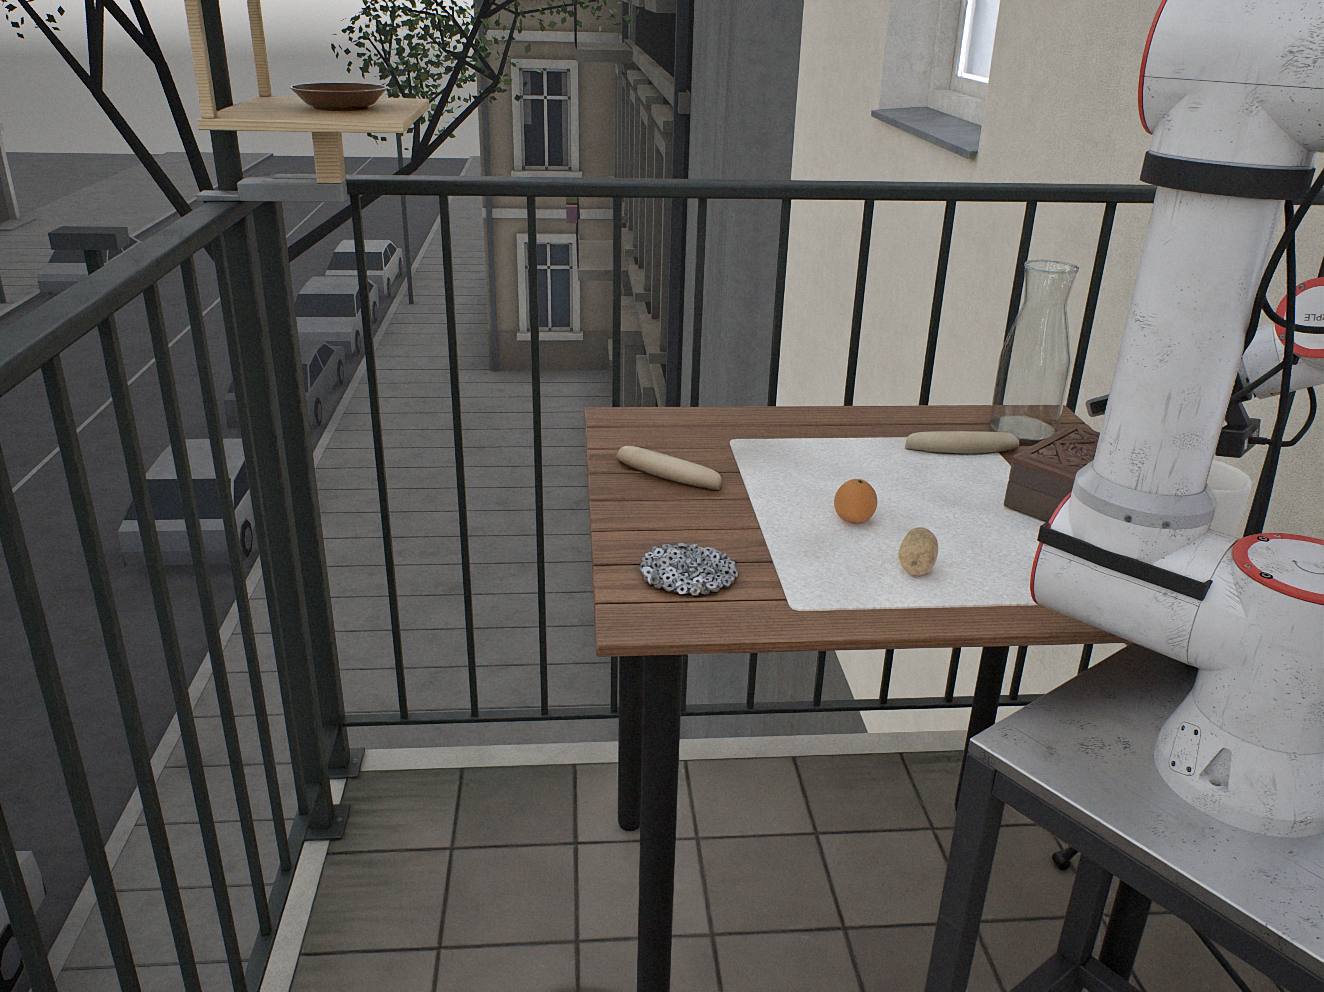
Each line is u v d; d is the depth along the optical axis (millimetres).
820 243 5554
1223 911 824
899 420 1542
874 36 4541
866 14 4656
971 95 4190
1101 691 1060
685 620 1043
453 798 1855
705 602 1074
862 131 4743
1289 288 879
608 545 1178
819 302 5593
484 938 1586
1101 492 913
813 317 5734
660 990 1277
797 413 1557
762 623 1042
